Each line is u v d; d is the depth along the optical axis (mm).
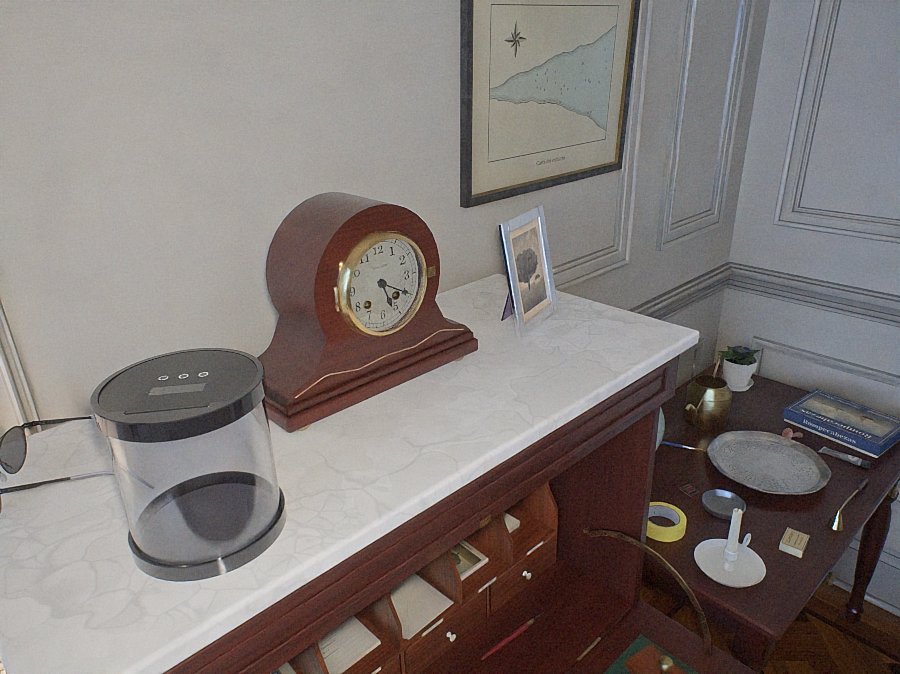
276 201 1076
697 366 2395
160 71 906
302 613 677
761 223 2232
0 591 622
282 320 913
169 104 925
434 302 957
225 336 1080
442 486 750
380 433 847
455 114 1287
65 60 830
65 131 850
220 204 1013
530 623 1317
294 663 1150
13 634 576
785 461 1801
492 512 872
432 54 1210
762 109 2126
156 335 1001
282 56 1017
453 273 1406
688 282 2170
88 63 847
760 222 2233
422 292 915
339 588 705
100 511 722
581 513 1398
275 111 1033
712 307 2368
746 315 2365
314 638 704
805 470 1763
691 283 2168
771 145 2138
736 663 1235
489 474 834
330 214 839
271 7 986
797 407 2006
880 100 1898
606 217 1747
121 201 917
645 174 1819
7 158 817
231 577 626
